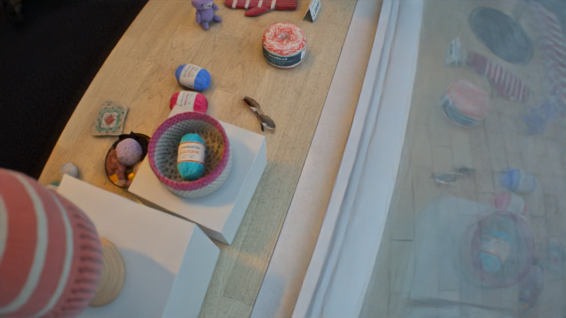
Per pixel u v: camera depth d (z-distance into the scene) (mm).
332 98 1054
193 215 751
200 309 819
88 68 1658
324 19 1183
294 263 868
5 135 1507
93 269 402
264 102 1046
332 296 835
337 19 1185
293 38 1029
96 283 412
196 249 650
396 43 1148
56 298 332
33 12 1875
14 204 295
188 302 686
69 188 624
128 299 547
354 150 934
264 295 836
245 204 883
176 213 753
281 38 1056
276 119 1025
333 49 1129
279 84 1072
